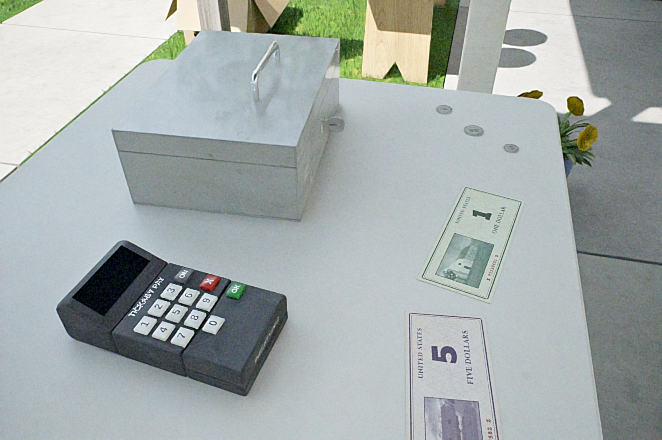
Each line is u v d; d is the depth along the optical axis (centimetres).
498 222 54.8
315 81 59.1
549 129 68.4
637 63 253.7
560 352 42.9
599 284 148.3
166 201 56.4
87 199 58.1
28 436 37.9
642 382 125.1
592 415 38.8
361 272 49.7
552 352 42.9
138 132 51.4
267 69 61.4
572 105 168.4
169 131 51.4
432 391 40.3
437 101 74.1
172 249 52.1
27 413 39.2
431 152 64.6
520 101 74.0
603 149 198.8
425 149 65.1
